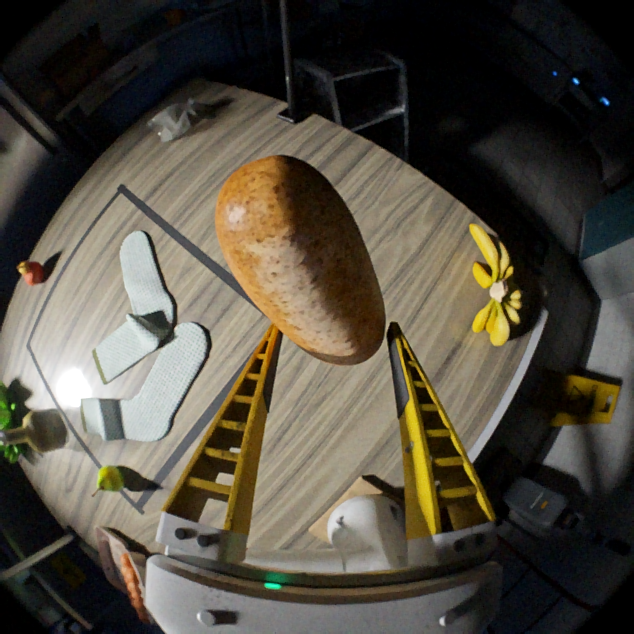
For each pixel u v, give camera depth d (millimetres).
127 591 324
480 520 66
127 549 359
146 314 458
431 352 456
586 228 1216
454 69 1672
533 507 714
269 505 415
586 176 1520
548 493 697
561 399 998
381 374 451
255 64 1203
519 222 1224
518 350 456
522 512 757
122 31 499
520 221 1225
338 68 637
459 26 1528
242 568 60
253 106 545
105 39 469
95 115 907
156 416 431
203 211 495
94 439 424
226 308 466
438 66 1662
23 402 426
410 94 1540
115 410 428
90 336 457
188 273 476
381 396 445
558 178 1470
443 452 98
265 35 1008
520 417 1193
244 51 1335
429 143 1449
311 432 436
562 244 1362
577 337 1260
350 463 428
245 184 74
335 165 511
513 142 1502
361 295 112
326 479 423
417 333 461
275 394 446
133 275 467
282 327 122
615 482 439
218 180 507
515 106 1619
